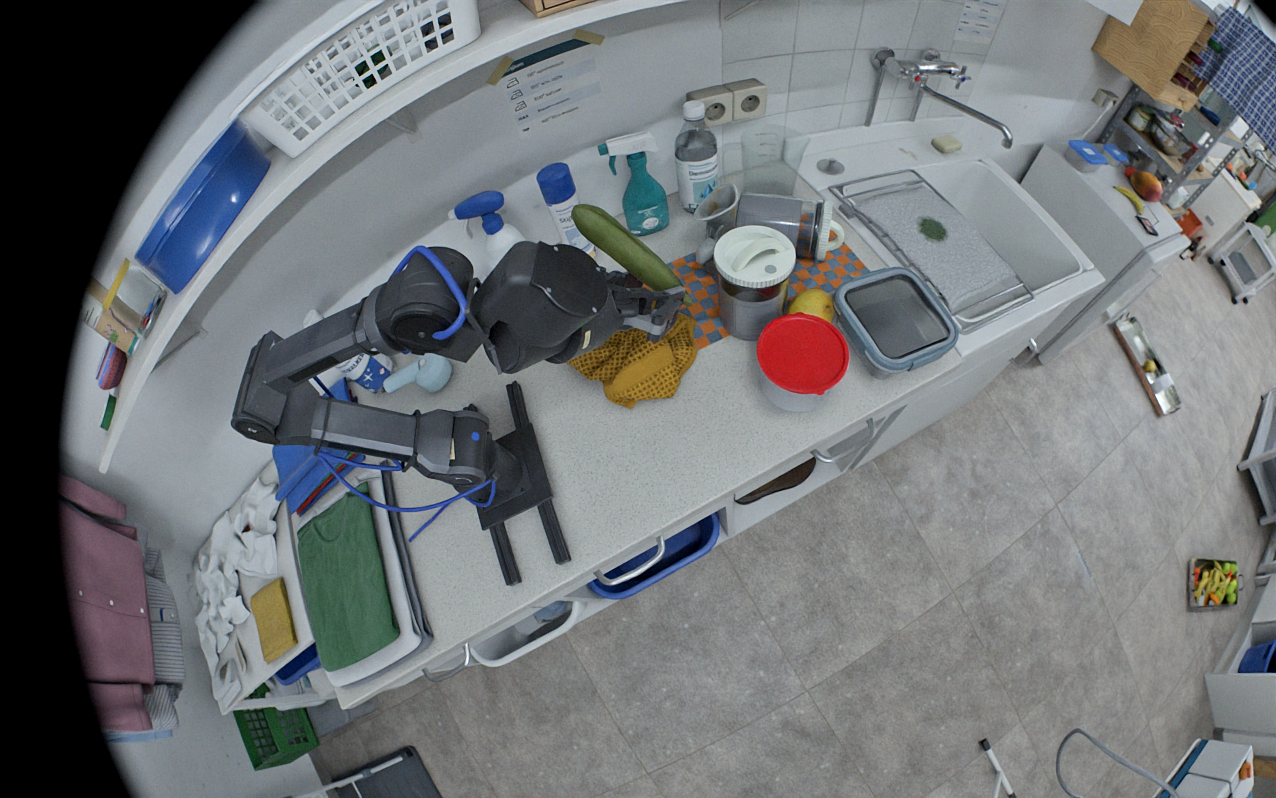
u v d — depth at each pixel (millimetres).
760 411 692
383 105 202
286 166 189
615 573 1333
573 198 608
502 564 599
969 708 1422
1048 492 1637
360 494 419
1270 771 811
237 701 482
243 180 160
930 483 1623
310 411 323
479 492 577
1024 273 1021
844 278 763
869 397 706
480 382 690
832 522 1574
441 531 625
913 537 1571
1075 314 1424
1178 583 1558
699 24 459
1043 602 1526
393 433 412
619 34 422
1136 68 562
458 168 493
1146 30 418
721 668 1439
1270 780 845
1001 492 1627
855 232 798
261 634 518
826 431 689
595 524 641
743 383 703
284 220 325
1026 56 685
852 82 695
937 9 519
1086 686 1440
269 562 572
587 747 1344
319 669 904
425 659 572
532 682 1390
